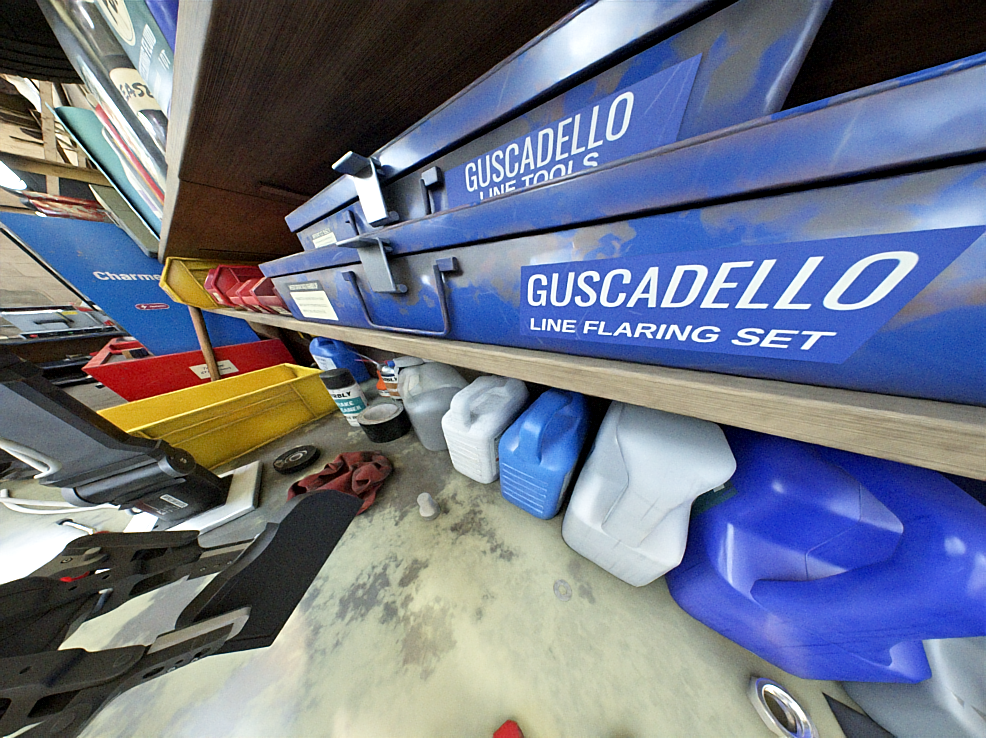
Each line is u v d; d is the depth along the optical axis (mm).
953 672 150
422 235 104
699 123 61
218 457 465
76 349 3117
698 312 67
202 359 869
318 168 210
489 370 118
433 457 470
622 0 57
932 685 151
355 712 188
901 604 118
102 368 707
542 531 321
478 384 343
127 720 187
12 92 1196
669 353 78
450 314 125
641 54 60
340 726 182
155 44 145
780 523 183
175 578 148
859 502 159
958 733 141
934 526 114
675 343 75
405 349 155
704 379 71
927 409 51
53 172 636
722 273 60
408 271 124
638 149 69
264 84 125
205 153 183
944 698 147
